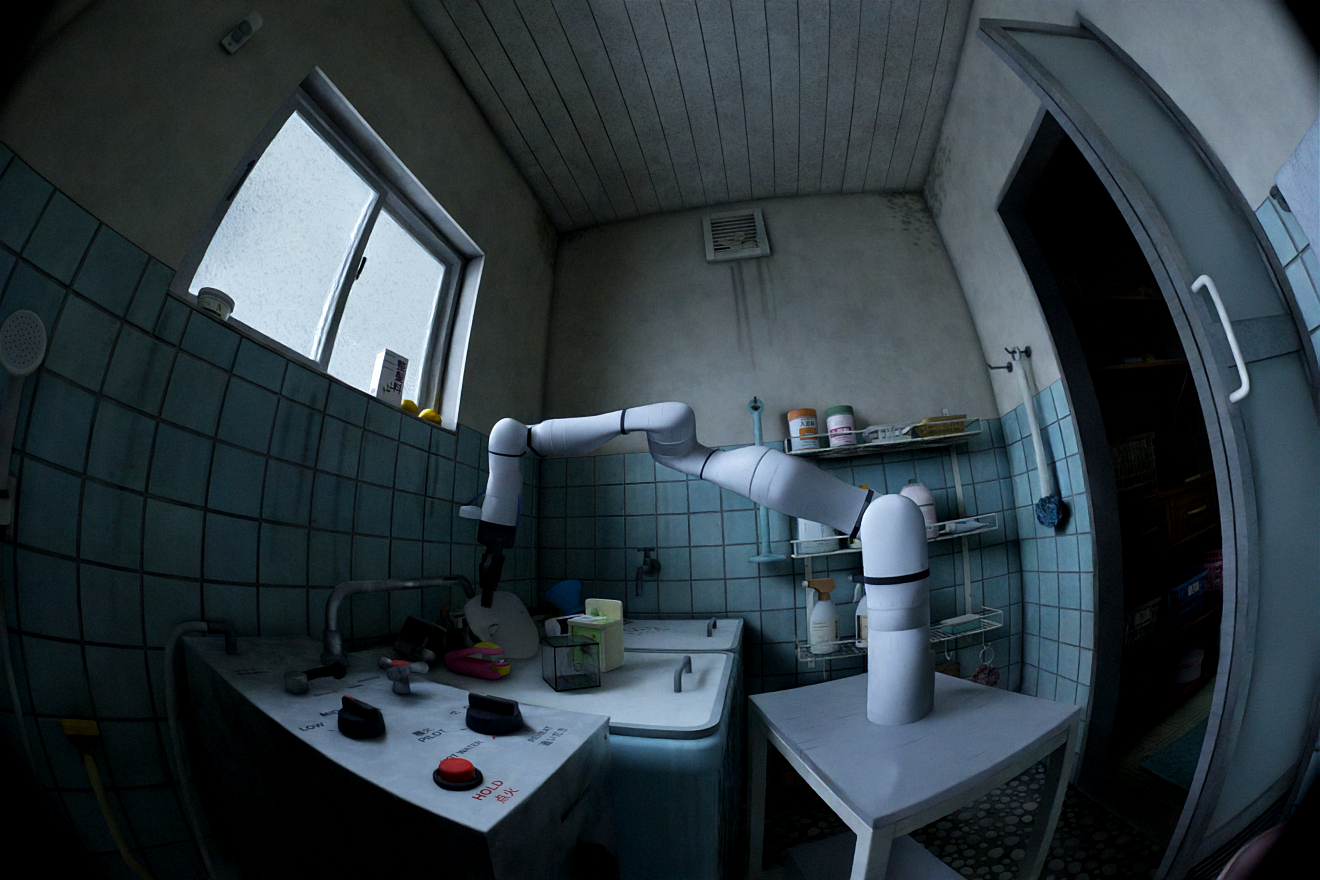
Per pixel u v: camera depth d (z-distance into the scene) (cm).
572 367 161.4
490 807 18.4
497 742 28.6
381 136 74.7
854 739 41.3
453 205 106.6
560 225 180.1
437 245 113.8
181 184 29.8
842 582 118.7
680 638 96.6
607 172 151.9
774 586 123.1
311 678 29.9
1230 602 14.9
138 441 27.3
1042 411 94.6
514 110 118.7
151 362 29.7
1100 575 65.5
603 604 78.0
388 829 16.3
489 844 15.6
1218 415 21.3
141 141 19.5
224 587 38.2
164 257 29.9
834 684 64.0
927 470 122.2
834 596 118.0
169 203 28.6
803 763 40.2
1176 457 92.1
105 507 20.5
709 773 38.9
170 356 33.0
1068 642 72.5
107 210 17.7
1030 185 86.6
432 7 74.4
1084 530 73.8
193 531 34.9
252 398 48.7
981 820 55.2
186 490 34.9
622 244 174.7
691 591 128.4
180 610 29.3
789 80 110.2
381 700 32.4
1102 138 31.9
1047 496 85.6
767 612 121.1
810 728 47.4
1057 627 79.2
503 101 114.3
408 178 89.0
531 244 156.8
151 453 29.5
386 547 76.4
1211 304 22.1
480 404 119.0
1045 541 91.9
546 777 23.7
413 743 25.1
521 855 17.7
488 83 106.1
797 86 112.2
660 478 141.2
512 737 30.1
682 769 39.2
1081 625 68.6
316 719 23.6
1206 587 57.5
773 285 153.6
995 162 92.7
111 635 16.3
